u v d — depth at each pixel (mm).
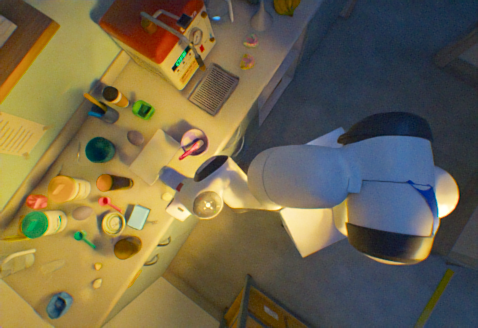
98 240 938
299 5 1000
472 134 1702
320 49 1894
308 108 1836
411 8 1873
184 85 972
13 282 946
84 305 908
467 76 1735
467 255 1372
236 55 994
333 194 299
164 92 1001
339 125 1797
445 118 1734
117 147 985
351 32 1890
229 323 1544
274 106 1863
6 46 534
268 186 359
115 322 1088
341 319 1614
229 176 577
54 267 939
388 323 1585
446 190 339
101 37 880
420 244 274
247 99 963
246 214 1768
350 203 327
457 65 1705
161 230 922
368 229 294
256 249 1727
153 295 1408
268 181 357
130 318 1158
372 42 1863
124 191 956
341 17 1915
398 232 278
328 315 1625
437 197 338
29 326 860
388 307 1598
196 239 1775
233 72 985
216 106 948
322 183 294
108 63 970
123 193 956
